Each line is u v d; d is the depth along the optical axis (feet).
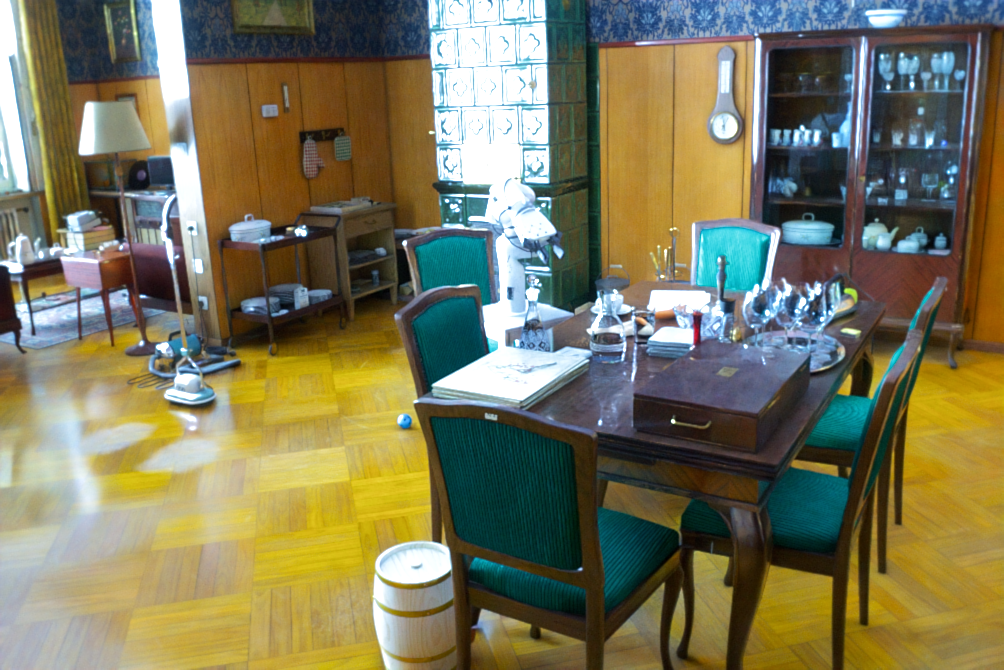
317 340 19.084
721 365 7.516
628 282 19.720
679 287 11.758
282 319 18.116
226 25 17.922
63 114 27.195
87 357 18.529
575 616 6.541
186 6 17.020
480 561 7.027
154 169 27.102
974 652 7.968
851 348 8.900
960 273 15.116
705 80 18.070
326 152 20.860
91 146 17.017
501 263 11.079
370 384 16.119
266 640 8.668
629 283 19.687
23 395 16.256
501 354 8.794
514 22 17.631
